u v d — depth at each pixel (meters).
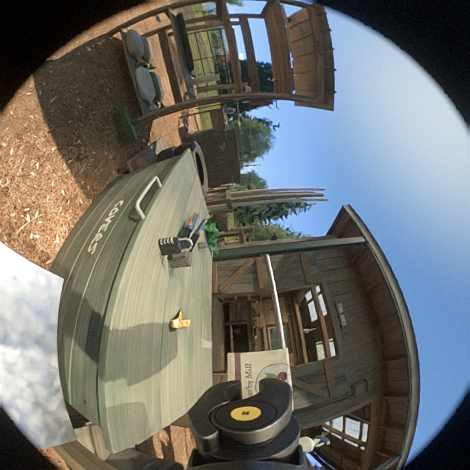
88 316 0.200
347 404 1.079
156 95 0.768
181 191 0.519
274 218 27.982
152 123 1.105
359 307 1.905
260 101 0.934
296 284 2.292
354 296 2.031
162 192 0.371
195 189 0.716
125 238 0.308
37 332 0.081
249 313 4.358
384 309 1.596
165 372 0.264
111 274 0.251
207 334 0.645
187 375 0.362
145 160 0.870
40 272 0.110
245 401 0.077
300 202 25.308
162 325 0.307
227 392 0.104
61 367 0.130
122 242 0.302
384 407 0.749
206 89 2.002
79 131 0.354
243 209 25.563
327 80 0.478
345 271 2.320
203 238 0.803
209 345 0.636
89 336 0.177
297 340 4.206
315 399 1.194
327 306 2.069
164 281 0.353
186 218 0.560
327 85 0.523
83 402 0.098
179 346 0.363
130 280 0.230
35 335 0.075
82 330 0.183
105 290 0.230
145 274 0.278
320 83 0.529
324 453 1.225
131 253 0.241
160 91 0.768
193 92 0.790
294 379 1.465
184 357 0.375
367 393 1.060
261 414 0.057
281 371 0.761
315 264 2.372
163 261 0.360
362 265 2.217
